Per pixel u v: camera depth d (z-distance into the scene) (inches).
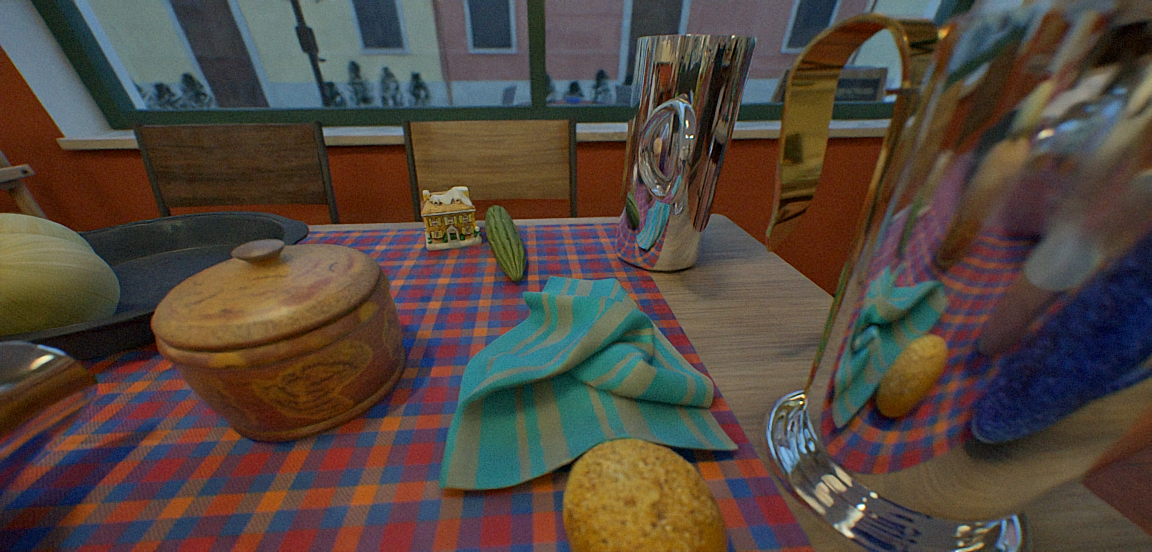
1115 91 3.26
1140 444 4.53
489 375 9.05
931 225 4.83
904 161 5.30
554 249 18.13
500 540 7.05
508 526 7.26
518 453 8.49
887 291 5.60
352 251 9.96
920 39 5.97
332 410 8.90
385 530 7.21
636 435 8.73
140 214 45.93
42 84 38.98
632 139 14.22
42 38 39.15
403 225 21.00
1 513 7.51
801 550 6.89
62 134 40.54
